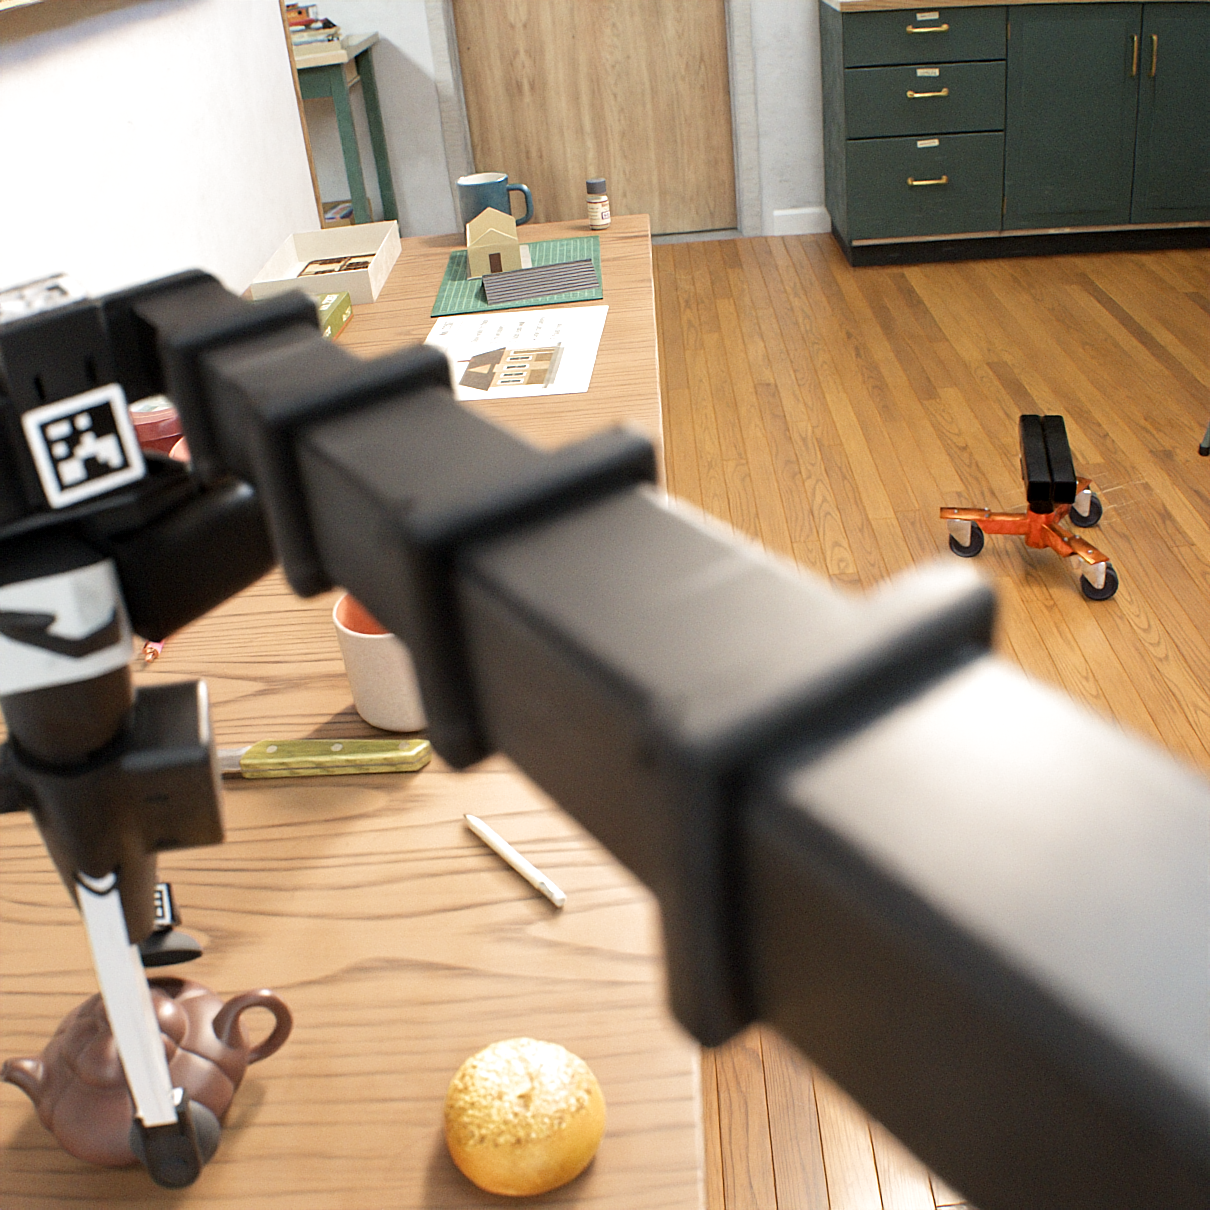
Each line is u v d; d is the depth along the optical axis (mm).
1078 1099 114
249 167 1853
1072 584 2272
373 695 788
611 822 191
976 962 123
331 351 317
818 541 2499
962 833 137
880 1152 1322
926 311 3601
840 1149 1331
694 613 186
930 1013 131
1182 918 123
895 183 3802
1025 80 3617
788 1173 1312
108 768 396
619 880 675
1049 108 3660
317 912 674
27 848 739
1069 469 2150
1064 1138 118
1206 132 3677
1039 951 121
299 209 2115
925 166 3771
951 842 136
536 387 1305
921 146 3738
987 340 3363
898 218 3861
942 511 2359
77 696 365
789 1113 1380
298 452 267
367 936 655
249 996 555
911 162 3766
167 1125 474
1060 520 2362
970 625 167
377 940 652
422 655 218
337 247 1841
